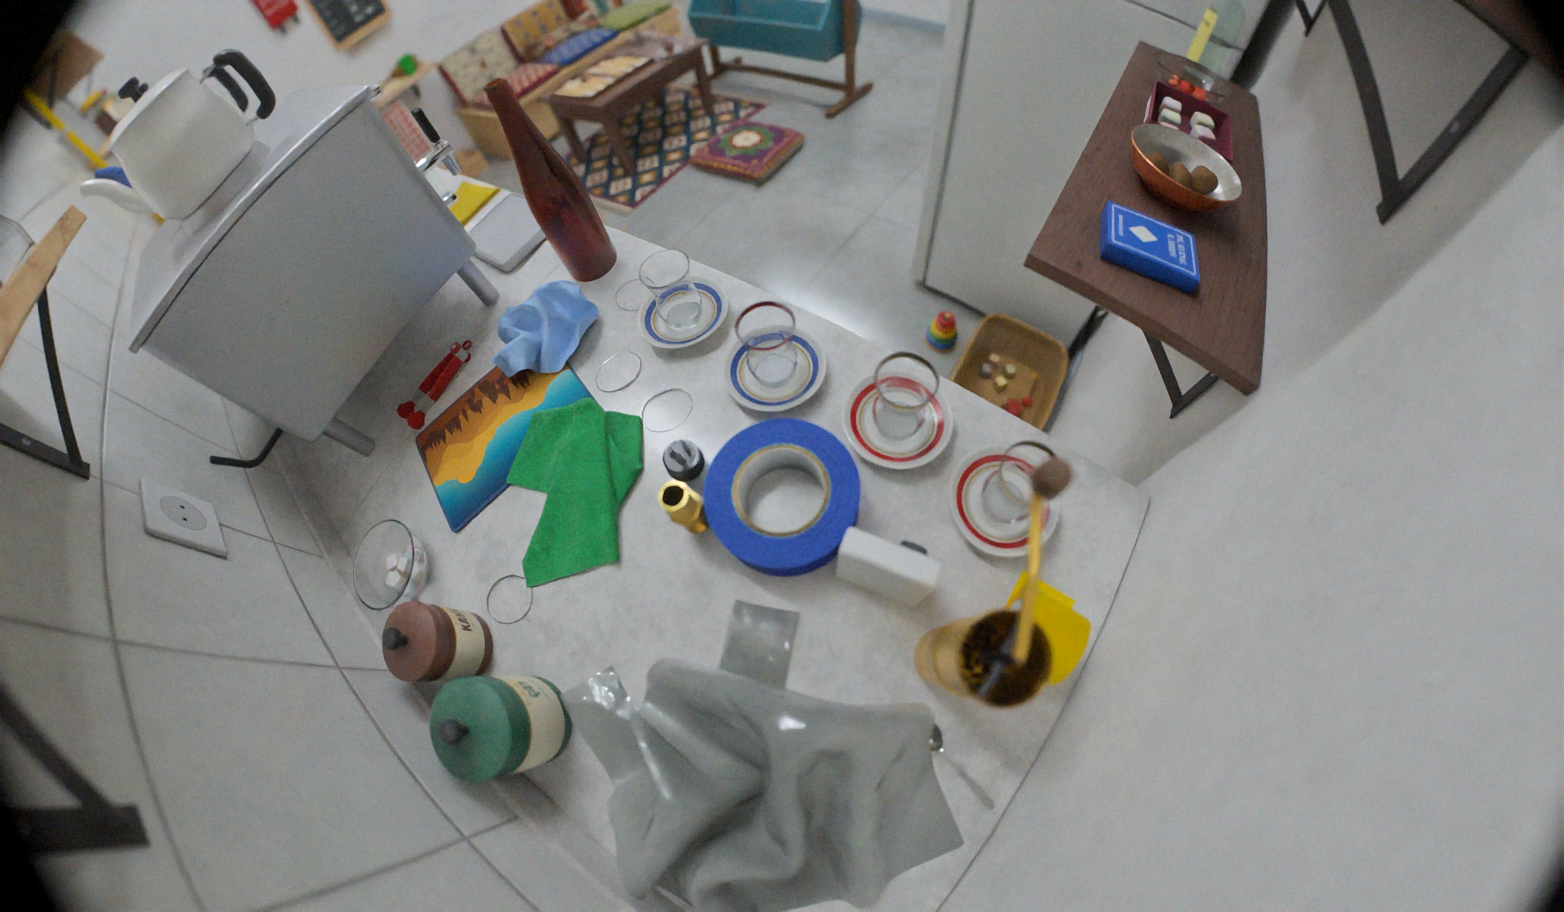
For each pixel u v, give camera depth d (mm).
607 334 563
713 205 1895
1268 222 386
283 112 351
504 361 514
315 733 231
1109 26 625
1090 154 419
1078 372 1323
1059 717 379
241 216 259
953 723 384
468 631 401
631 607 441
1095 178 403
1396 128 172
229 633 225
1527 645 54
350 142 316
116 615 137
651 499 480
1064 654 338
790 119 2126
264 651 247
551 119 2157
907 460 461
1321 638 155
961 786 363
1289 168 356
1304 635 167
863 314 1619
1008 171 1059
